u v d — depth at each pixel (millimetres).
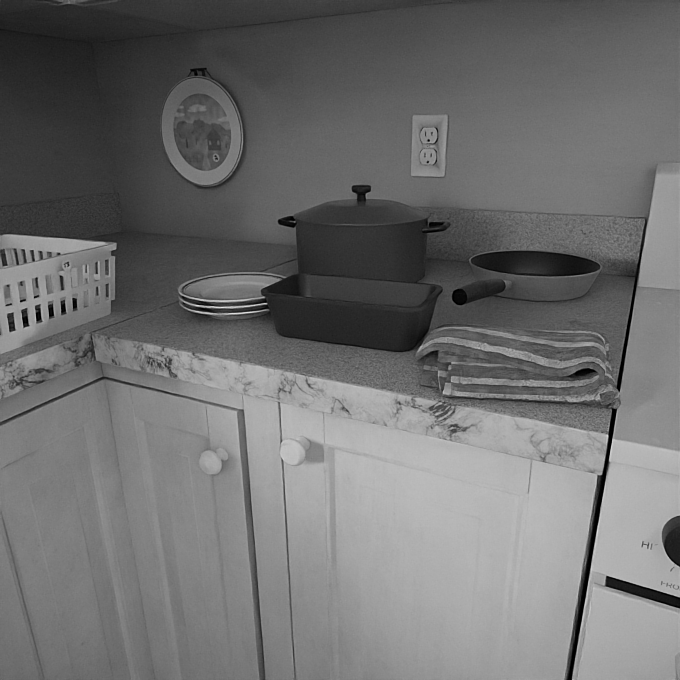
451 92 1064
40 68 1303
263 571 805
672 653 502
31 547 773
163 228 1491
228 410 737
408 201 1167
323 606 771
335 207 949
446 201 1132
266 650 859
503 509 605
